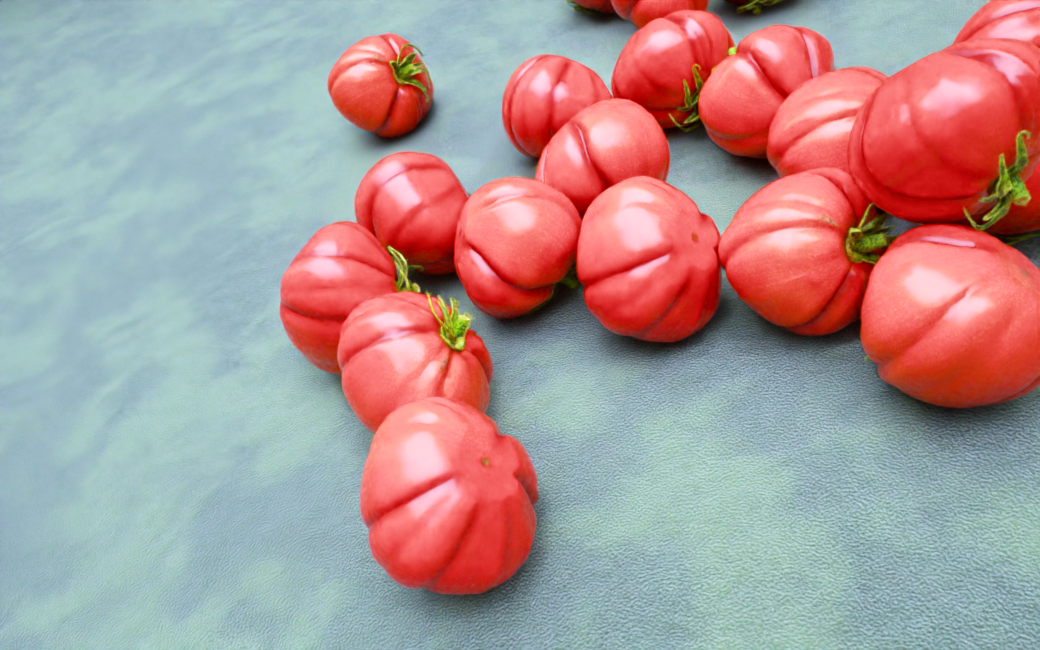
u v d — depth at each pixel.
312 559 0.428
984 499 0.353
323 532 0.438
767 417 0.412
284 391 0.524
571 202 0.476
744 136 0.516
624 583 0.371
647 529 0.387
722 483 0.393
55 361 0.618
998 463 0.362
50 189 0.835
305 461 0.477
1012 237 0.439
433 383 0.407
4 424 0.581
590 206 0.451
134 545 0.468
